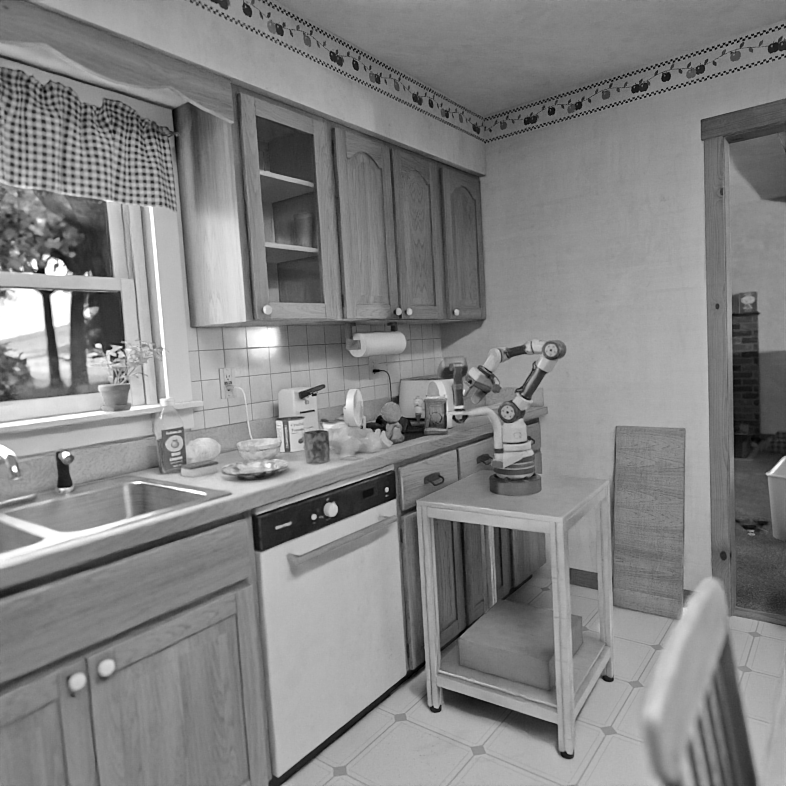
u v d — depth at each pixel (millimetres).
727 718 874
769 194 5974
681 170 2558
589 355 2877
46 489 1711
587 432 2920
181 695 1396
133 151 1874
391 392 3019
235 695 1523
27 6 1393
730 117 2415
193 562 1423
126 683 1294
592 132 2769
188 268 2078
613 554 2774
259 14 1919
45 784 1161
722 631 845
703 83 2477
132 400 2004
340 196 2240
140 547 1337
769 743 748
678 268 2602
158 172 1911
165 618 1386
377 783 1737
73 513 1625
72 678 1178
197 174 1996
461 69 2555
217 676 1476
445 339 3368
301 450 2126
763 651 2314
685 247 2577
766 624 2519
